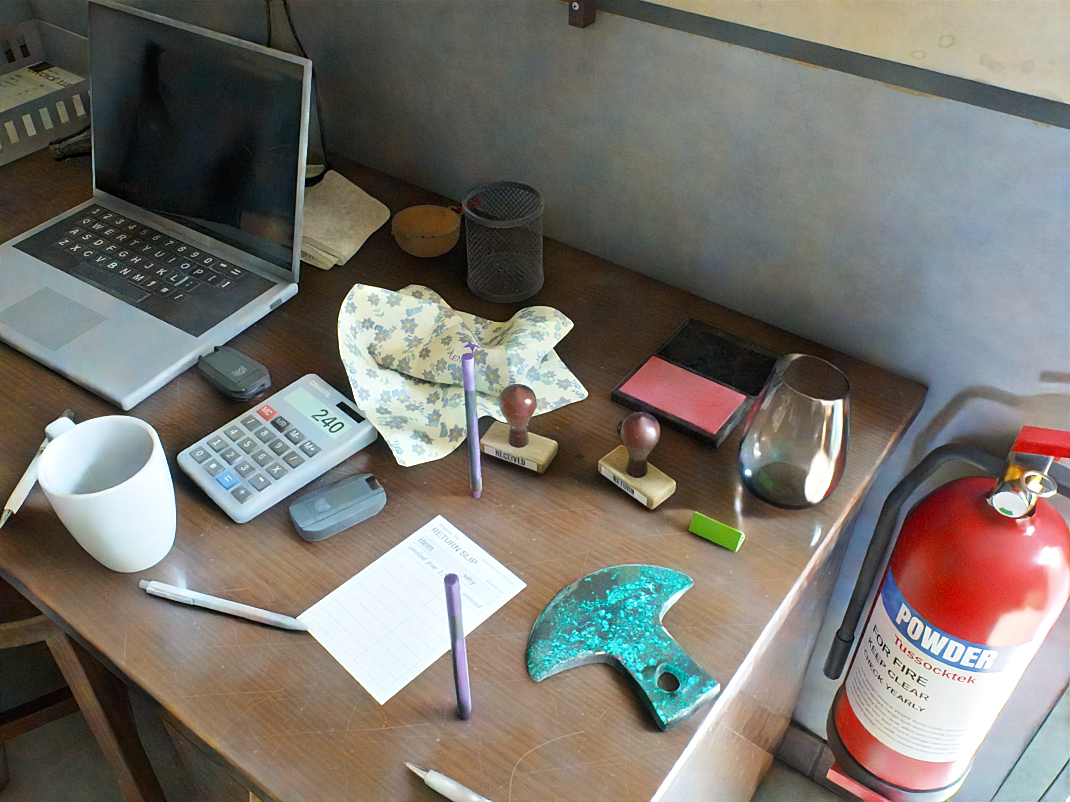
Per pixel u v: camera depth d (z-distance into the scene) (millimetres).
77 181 1194
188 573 737
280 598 719
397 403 873
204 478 795
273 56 920
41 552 754
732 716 881
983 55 724
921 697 900
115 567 727
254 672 672
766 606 711
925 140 785
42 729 1445
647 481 783
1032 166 745
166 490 711
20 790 1374
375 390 863
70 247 1050
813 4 780
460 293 1010
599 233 1059
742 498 791
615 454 806
